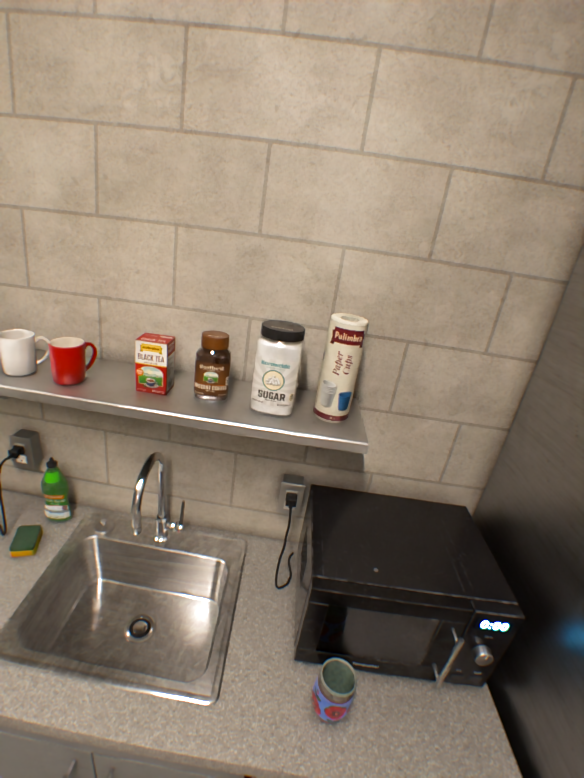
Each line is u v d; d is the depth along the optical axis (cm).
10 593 94.9
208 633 109.8
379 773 71.1
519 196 83.1
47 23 77.9
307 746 74.0
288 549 122.0
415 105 78.5
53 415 115.3
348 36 74.9
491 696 90.3
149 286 98.0
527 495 90.7
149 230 92.8
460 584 83.5
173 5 75.2
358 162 83.5
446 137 80.1
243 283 95.8
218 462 116.3
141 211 91.2
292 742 74.4
